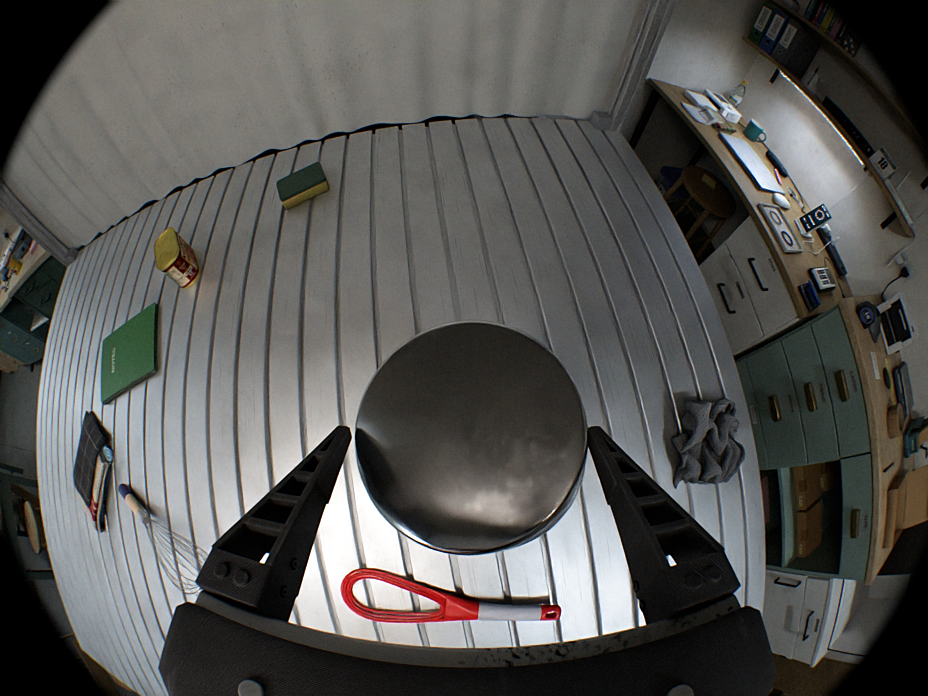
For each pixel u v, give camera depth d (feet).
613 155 2.052
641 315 1.622
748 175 2.858
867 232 1.925
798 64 1.700
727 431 1.278
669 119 4.331
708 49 2.754
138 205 1.827
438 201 1.859
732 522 1.263
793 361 2.476
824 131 2.039
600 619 1.131
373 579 1.178
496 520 0.332
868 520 1.158
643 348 1.562
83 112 0.706
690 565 0.188
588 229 1.789
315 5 1.042
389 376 0.416
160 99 1.112
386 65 1.598
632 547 0.247
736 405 1.476
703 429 1.247
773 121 2.942
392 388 0.410
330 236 1.713
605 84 1.873
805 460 2.239
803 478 2.450
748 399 3.231
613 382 1.499
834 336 1.880
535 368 0.377
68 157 0.887
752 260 2.871
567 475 0.331
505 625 1.125
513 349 0.390
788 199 2.844
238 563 0.187
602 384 1.495
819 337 2.083
